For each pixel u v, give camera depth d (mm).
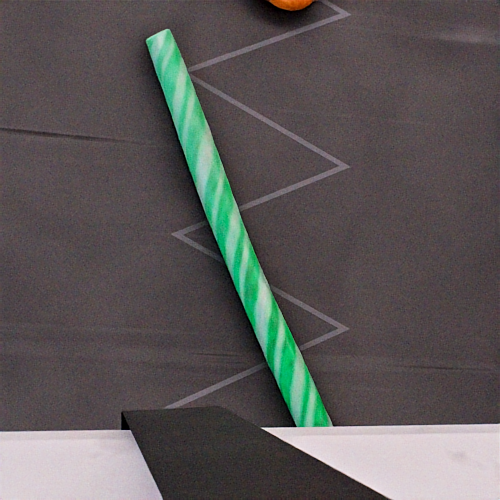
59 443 71
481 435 74
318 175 260
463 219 266
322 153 261
